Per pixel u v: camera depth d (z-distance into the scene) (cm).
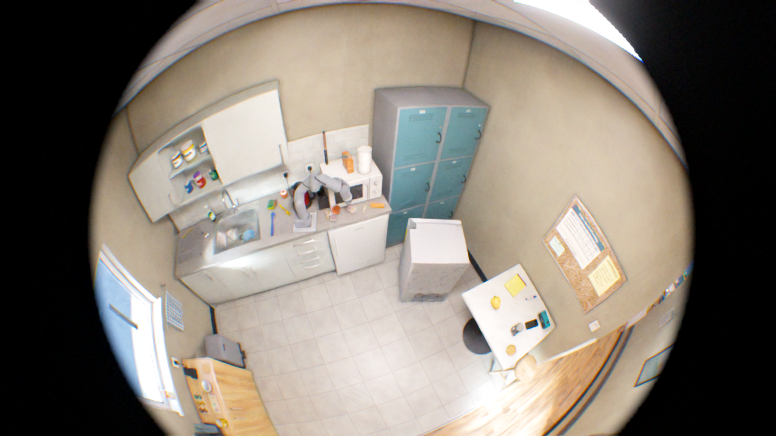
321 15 100.5
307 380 195.0
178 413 50.9
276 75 129.5
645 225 68.8
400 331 238.2
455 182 249.5
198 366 108.3
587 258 128.1
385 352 223.2
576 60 73.8
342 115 186.6
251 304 236.1
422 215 273.1
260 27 85.5
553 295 171.8
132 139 67.3
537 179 163.8
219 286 195.6
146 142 86.4
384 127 186.3
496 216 227.9
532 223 183.2
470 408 184.1
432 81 188.2
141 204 99.7
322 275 269.7
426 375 209.7
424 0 77.5
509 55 129.2
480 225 257.5
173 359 90.4
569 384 182.7
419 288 230.2
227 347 170.0
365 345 226.2
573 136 114.1
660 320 91.2
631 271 84.9
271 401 170.6
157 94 64.6
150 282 100.2
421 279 214.3
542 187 161.2
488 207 236.0
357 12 108.4
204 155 122.5
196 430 55.9
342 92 168.3
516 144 172.3
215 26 36.8
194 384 95.4
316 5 88.4
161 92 67.1
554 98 114.3
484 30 132.9
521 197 187.8
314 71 142.0
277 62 120.5
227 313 222.7
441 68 178.0
